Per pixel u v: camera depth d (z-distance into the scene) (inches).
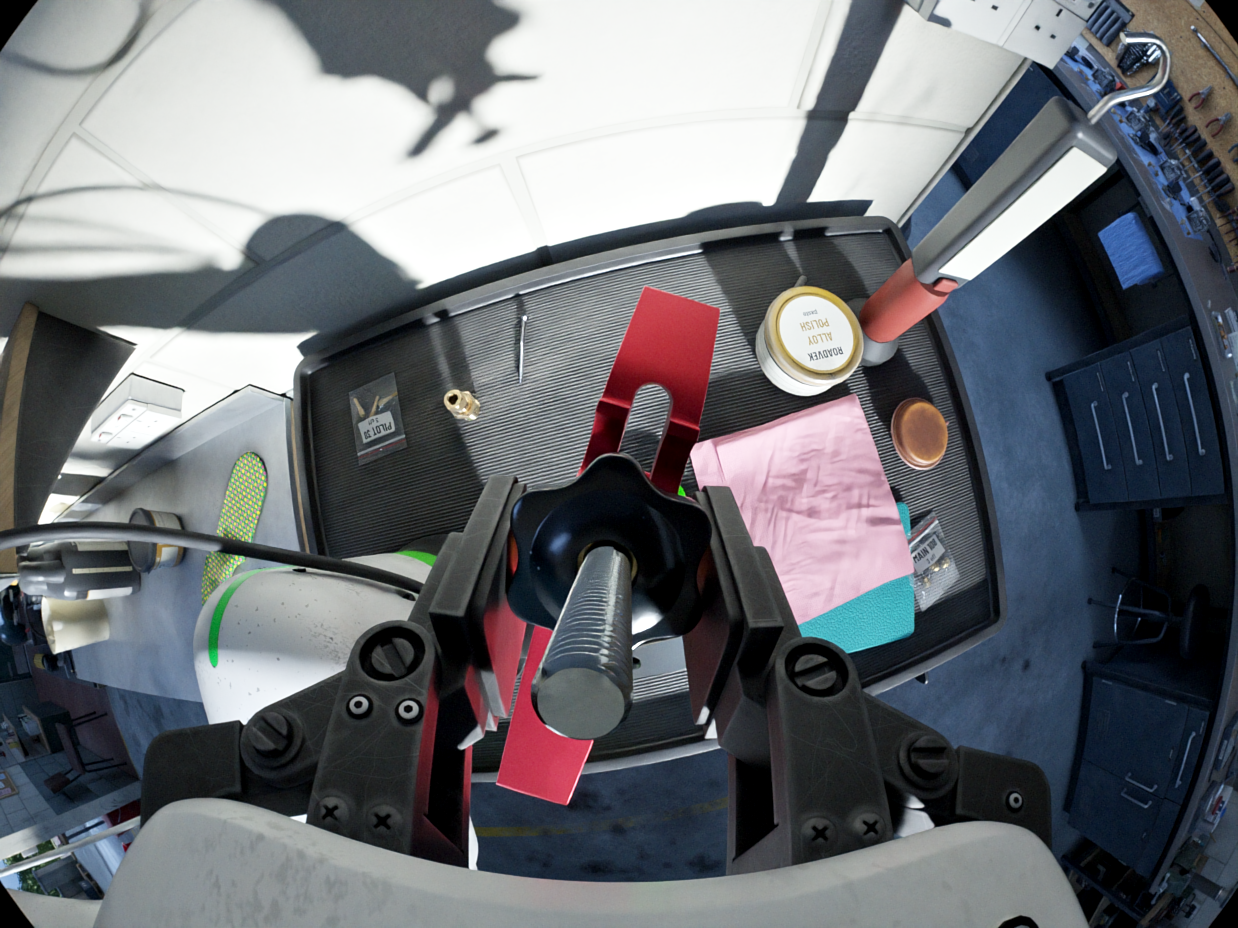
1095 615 46.44
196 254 8.27
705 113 10.09
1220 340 15.55
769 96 9.37
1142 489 33.06
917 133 10.59
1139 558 46.32
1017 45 4.40
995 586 13.05
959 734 46.86
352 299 14.47
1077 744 43.04
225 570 18.01
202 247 8.19
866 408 14.37
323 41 4.65
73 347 6.49
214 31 2.87
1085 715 42.83
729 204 14.87
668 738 13.61
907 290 10.26
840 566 13.56
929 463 13.39
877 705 1.97
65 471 13.47
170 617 18.73
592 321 15.18
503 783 4.22
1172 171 16.40
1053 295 53.01
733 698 2.26
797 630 2.52
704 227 16.26
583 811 49.20
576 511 2.68
